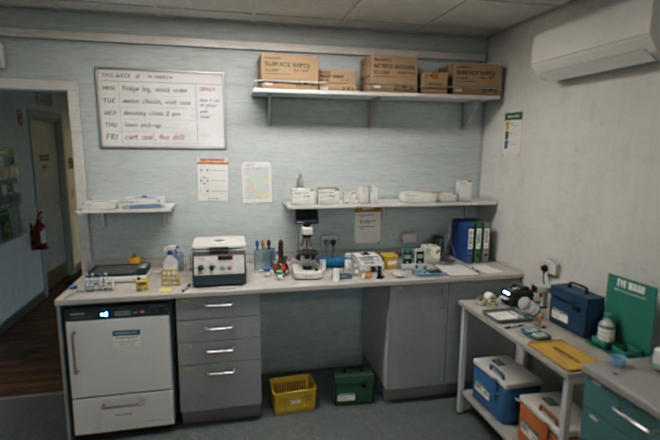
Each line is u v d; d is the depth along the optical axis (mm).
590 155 2601
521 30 3176
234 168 3323
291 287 2879
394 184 3601
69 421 2740
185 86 3162
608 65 2299
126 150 3152
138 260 3183
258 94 3146
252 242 3436
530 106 3101
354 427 2942
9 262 4534
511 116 3308
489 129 3592
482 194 3716
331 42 3327
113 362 2731
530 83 3095
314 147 3422
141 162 3184
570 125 2746
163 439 2812
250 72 3242
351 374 3174
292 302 3577
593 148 2579
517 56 3226
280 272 2997
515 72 3252
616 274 2449
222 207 3349
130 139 3142
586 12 2605
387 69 3180
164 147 3189
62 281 6012
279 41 3250
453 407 3177
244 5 2824
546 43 2629
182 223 3307
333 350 3715
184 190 3274
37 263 5181
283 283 2940
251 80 3252
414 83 3240
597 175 2556
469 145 3683
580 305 2430
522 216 3216
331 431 2900
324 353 3703
